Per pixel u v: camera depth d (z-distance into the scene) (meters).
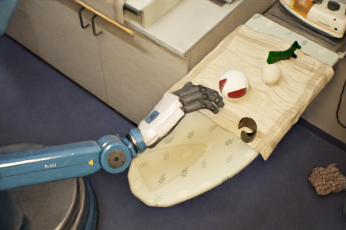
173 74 1.875
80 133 2.473
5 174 1.079
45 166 1.110
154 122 1.205
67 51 2.383
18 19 2.537
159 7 1.771
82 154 1.139
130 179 1.319
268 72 1.482
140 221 2.174
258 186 2.281
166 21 1.798
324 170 2.278
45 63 2.777
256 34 1.662
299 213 2.195
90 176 2.317
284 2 1.738
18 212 1.739
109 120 2.523
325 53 1.609
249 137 1.358
